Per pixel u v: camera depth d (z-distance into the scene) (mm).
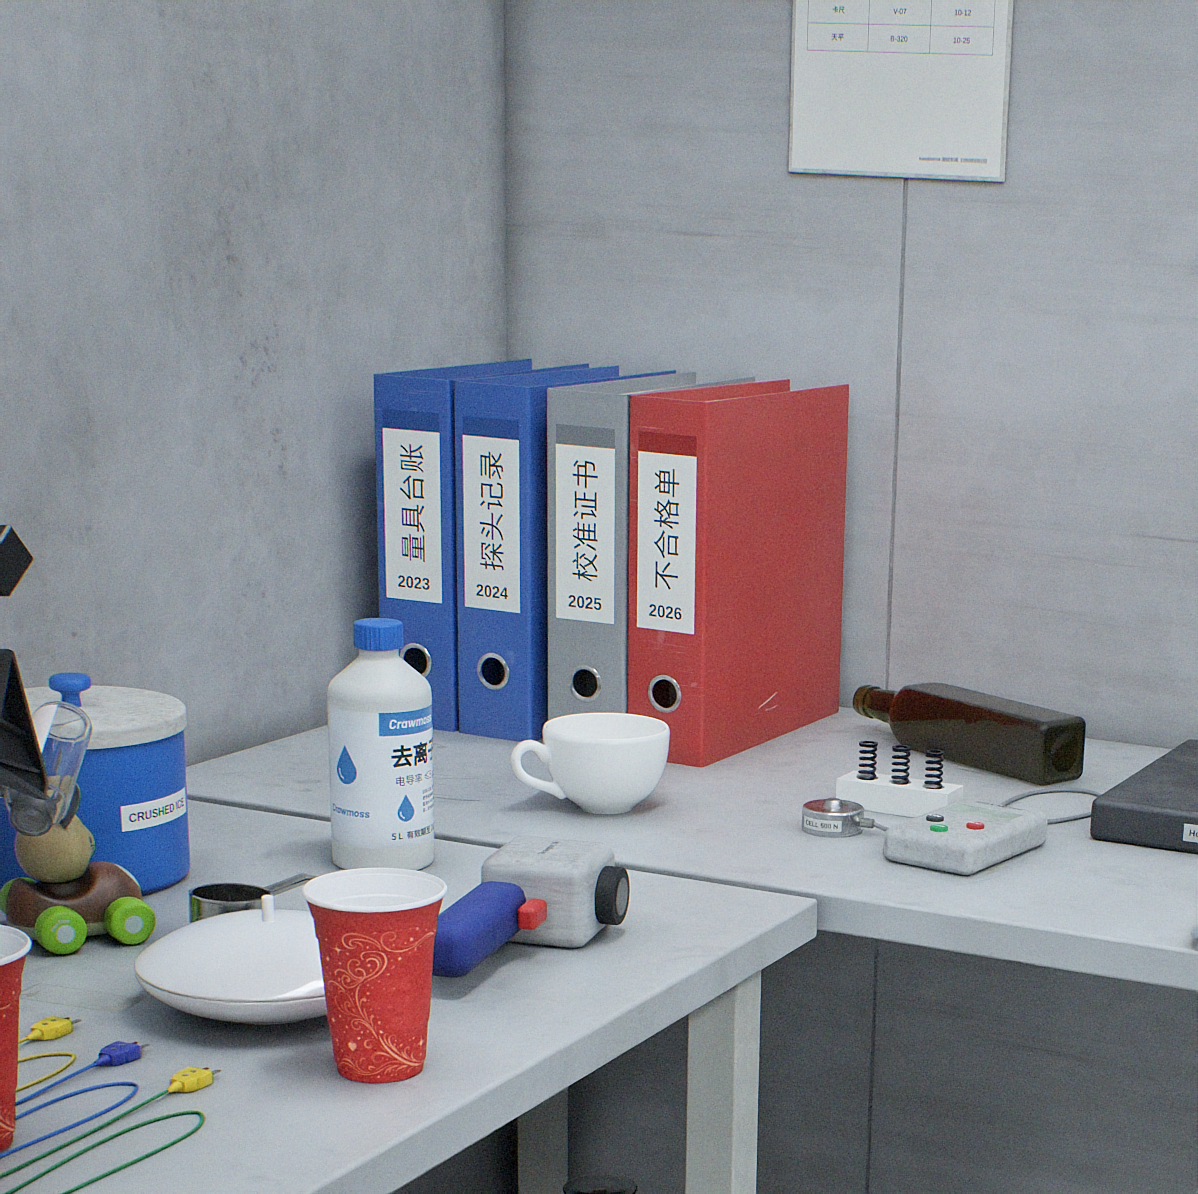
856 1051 2560
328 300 2214
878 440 2374
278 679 2230
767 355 2394
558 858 1648
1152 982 1735
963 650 2398
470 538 2206
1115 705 2354
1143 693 2340
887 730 2359
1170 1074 2433
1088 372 2279
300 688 2263
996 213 2272
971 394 2327
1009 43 2223
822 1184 2618
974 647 2393
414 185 2309
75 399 1935
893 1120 2565
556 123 2414
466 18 2345
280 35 2098
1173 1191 2465
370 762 1777
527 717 2231
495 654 2226
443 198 2355
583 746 1958
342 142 2198
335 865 1825
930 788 2039
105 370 1962
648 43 2357
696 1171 1817
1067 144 2231
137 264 1977
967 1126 2533
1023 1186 2527
